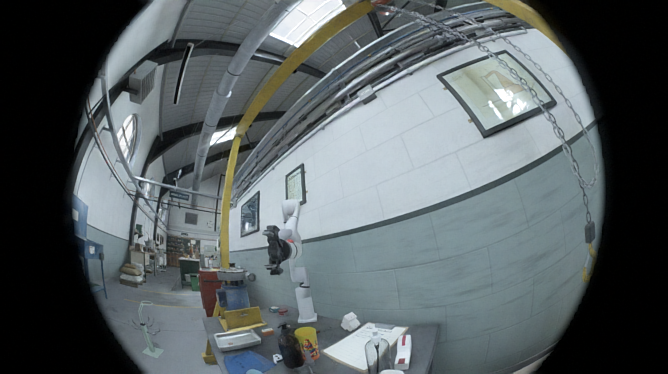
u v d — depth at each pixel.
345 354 0.360
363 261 0.775
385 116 0.866
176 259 5.872
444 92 0.634
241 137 1.614
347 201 0.926
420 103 0.727
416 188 0.681
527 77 0.246
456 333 0.368
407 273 0.617
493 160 0.453
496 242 0.394
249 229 1.821
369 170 0.871
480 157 0.497
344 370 0.272
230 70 2.429
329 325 0.632
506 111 0.390
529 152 0.320
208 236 9.837
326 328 0.599
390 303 0.622
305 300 0.745
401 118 0.794
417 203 0.665
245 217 1.997
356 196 0.892
